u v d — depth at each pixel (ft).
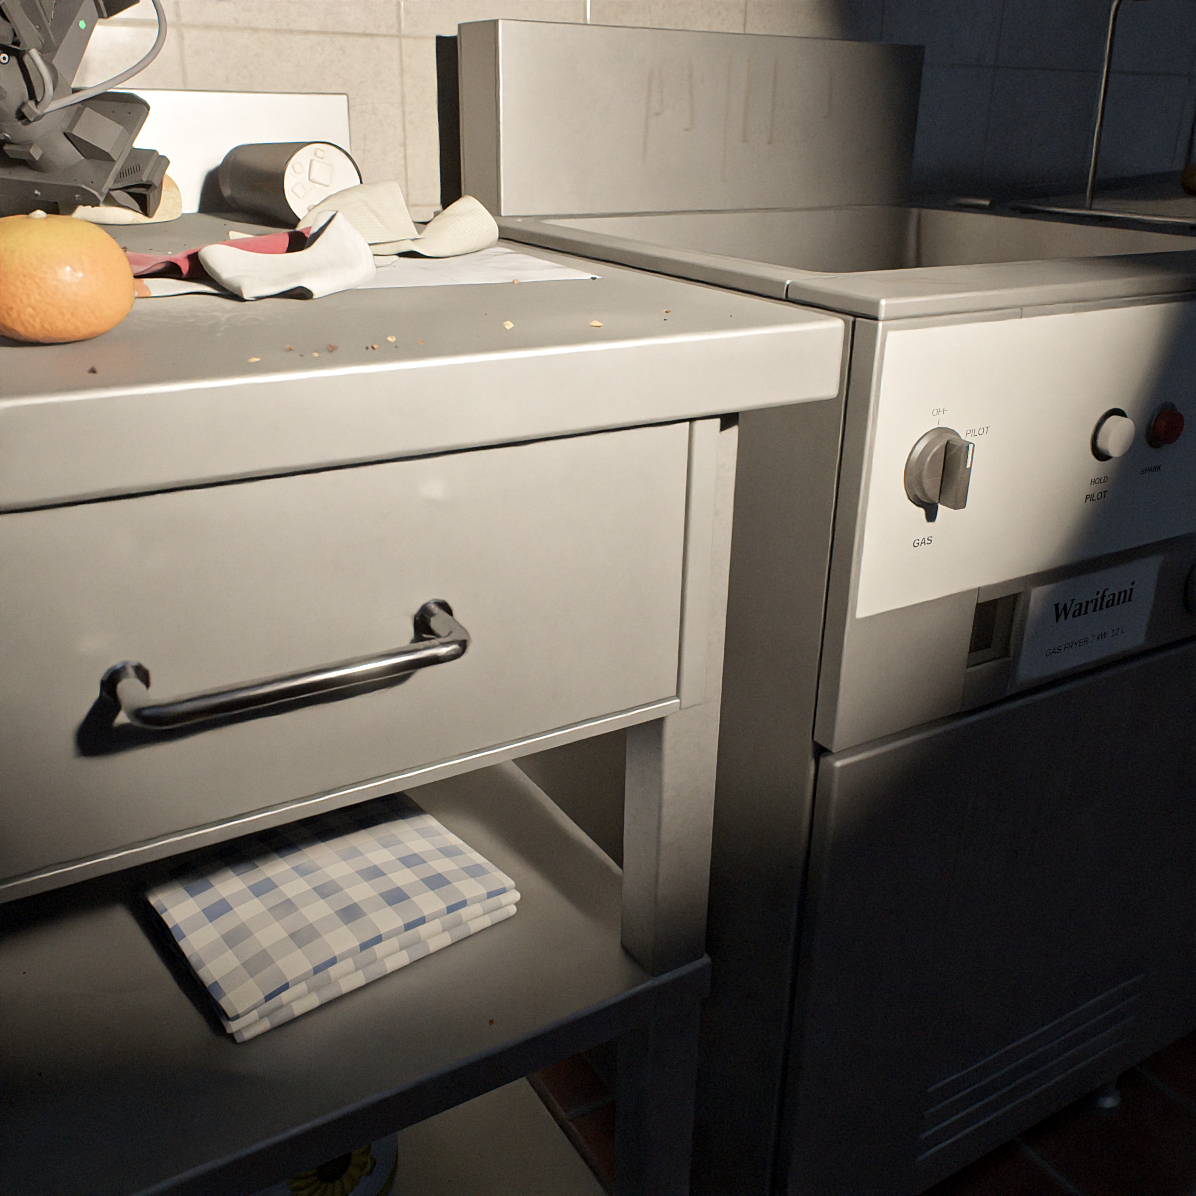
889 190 4.144
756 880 2.727
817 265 3.978
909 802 2.590
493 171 3.409
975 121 4.871
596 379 1.641
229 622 1.521
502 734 1.817
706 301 1.978
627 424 1.697
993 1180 3.857
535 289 2.071
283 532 1.518
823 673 2.374
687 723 2.148
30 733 1.436
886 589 2.307
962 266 2.509
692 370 1.721
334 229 2.016
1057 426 2.411
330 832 2.617
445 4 3.594
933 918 2.800
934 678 2.485
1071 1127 4.066
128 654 1.466
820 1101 2.815
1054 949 3.163
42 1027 2.186
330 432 1.464
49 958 2.361
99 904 2.522
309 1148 2.004
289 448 1.443
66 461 1.314
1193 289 2.497
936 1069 3.052
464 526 1.656
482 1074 2.162
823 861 2.515
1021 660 2.626
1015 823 2.846
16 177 2.777
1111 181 4.695
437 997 2.279
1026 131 5.041
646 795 2.224
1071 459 2.473
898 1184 3.156
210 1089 2.056
